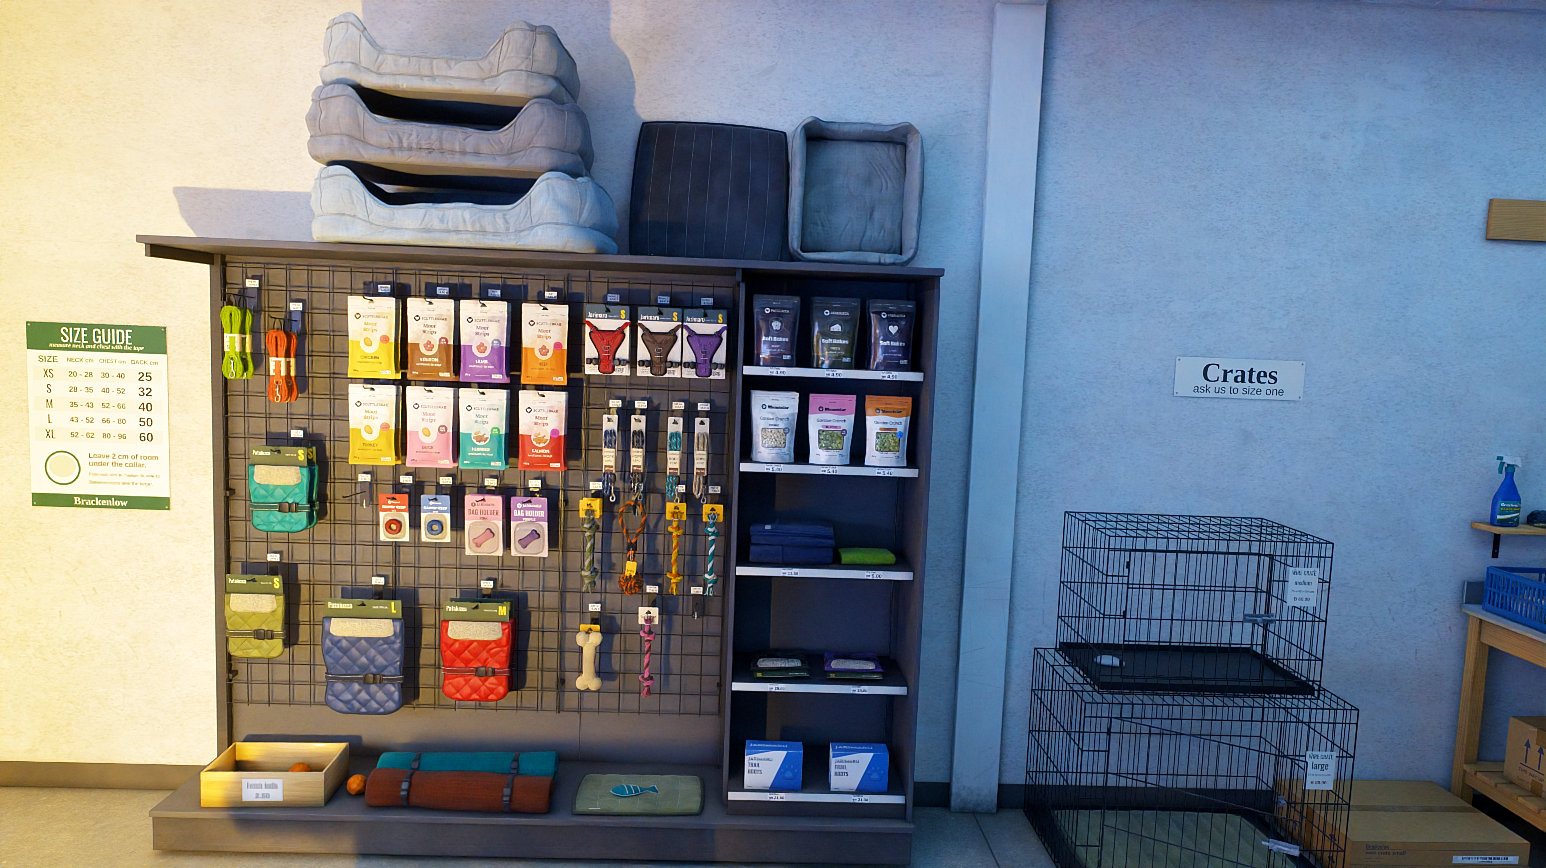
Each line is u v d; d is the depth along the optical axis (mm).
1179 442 3940
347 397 3785
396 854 3480
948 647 3990
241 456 3793
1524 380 3962
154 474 3813
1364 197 3869
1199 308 3890
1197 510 3969
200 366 3784
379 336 3566
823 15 3735
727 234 3637
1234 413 3936
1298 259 3884
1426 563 4022
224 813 3435
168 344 3773
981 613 3929
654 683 3933
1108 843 3724
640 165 3685
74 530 3829
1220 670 3717
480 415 3584
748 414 3842
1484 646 3973
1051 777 4057
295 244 3257
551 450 3620
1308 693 3494
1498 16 3819
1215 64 3801
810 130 3653
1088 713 4036
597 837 3498
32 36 3649
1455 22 3816
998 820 3952
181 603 3870
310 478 3666
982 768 3991
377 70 3181
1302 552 4000
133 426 3793
